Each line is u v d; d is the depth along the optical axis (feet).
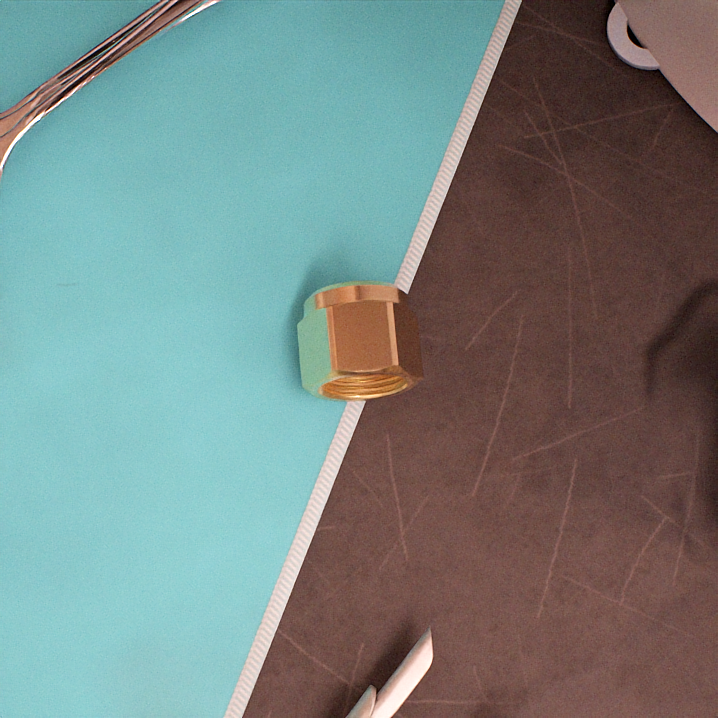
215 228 1.660
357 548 1.611
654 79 1.709
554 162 1.689
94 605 1.587
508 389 1.643
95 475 1.611
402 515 1.618
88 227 1.659
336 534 1.614
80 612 1.585
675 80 1.676
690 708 1.586
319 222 1.662
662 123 1.700
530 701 1.585
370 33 1.703
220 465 1.614
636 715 1.584
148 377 1.630
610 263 1.669
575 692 1.587
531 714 1.583
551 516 1.619
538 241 1.673
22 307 1.642
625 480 1.627
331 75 1.693
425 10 1.709
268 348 1.637
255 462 1.615
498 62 1.710
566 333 1.655
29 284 1.647
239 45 1.698
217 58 1.695
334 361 1.539
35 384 1.627
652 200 1.683
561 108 1.701
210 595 1.590
